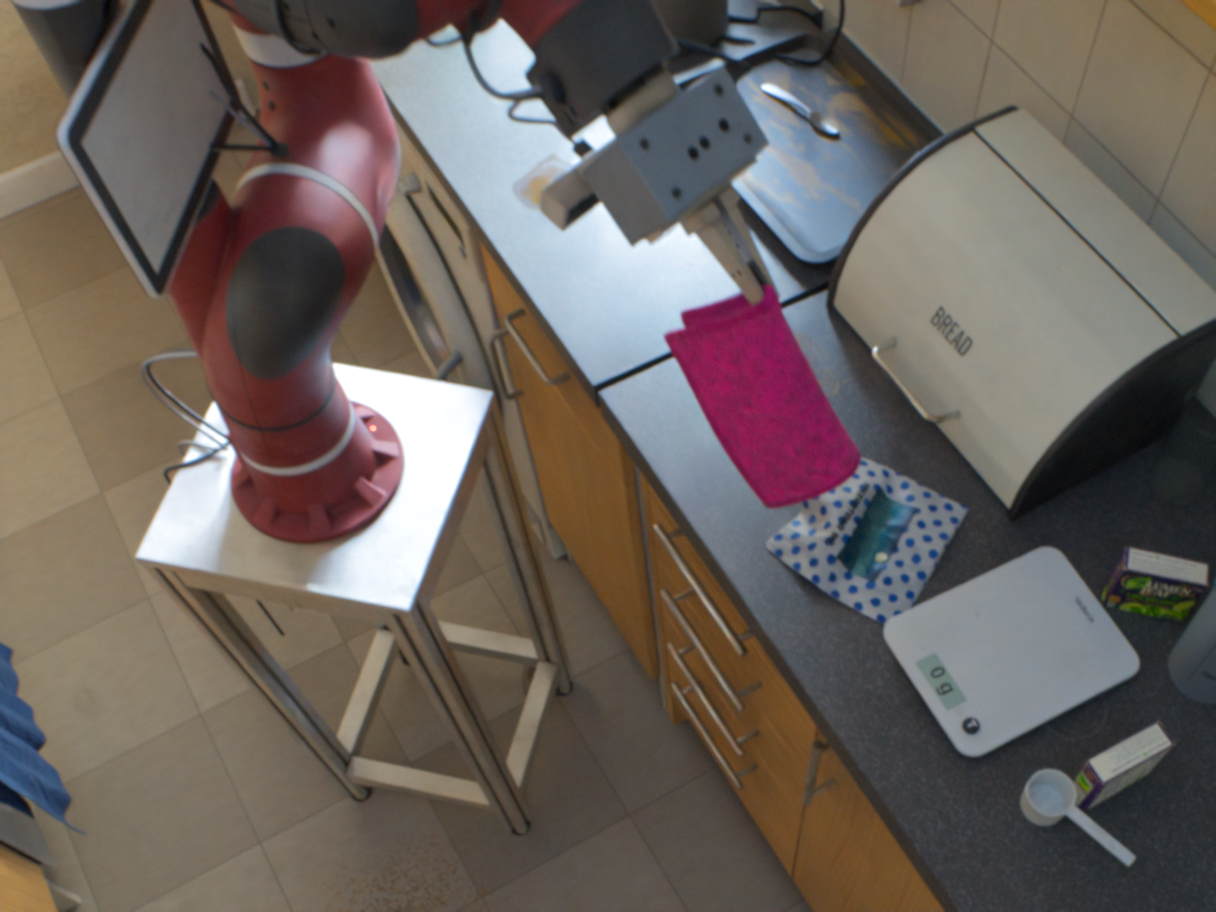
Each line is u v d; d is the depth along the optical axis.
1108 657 1.106
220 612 1.413
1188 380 1.135
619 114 0.699
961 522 1.182
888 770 1.073
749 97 1.416
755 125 0.728
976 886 1.032
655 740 2.069
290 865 1.957
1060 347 1.085
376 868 1.960
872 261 1.197
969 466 1.209
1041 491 1.159
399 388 1.366
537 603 1.774
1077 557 1.170
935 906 1.213
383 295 2.452
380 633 1.977
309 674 2.097
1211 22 0.759
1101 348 1.070
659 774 2.044
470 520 2.235
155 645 2.110
